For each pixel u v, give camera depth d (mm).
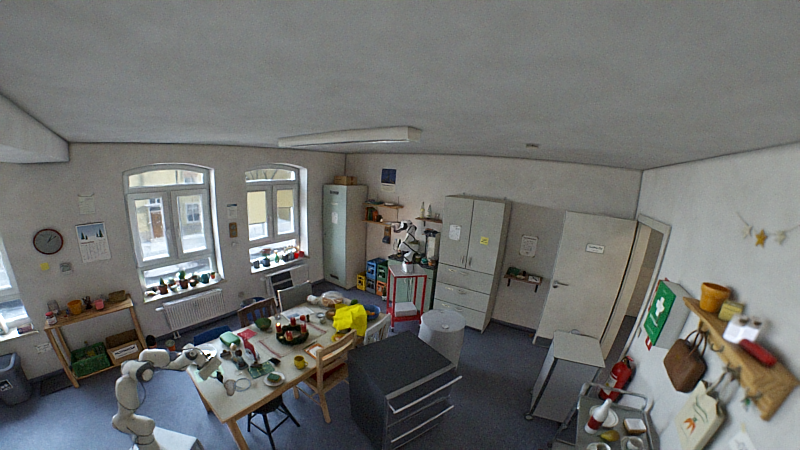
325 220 4666
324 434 1783
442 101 1017
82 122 958
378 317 2602
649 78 469
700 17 222
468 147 2699
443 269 3637
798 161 471
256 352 1790
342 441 1736
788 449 276
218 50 503
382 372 1647
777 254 551
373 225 4787
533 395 2142
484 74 676
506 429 1880
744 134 590
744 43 225
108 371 1791
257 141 2725
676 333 1146
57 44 287
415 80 784
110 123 1101
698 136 788
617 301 2599
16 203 1215
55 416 1100
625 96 622
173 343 2401
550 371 1821
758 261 647
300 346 2009
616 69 477
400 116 1377
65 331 1600
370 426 1701
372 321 2519
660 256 1688
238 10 354
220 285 3230
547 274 3286
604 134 1176
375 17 417
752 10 163
